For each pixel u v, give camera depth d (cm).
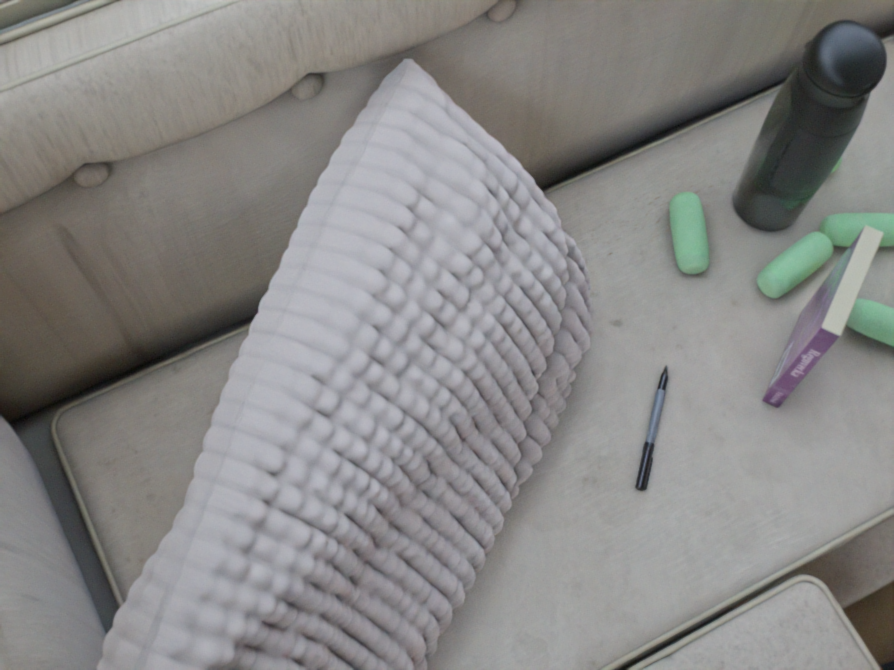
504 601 99.4
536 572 100.5
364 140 84.6
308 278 79.7
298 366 76.3
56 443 105.7
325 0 79.4
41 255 88.3
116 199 88.5
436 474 84.6
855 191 117.1
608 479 103.8
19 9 75.9
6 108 74.1
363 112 86.4
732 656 98.1
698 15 104.6
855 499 103.9
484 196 83.3
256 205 95.6
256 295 110.7
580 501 102.9
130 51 75.7
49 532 94.5
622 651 98.6
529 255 86.6
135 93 77.2
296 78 84.6
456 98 97.0
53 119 75.9
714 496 103.3
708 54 112.5
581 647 98.0
